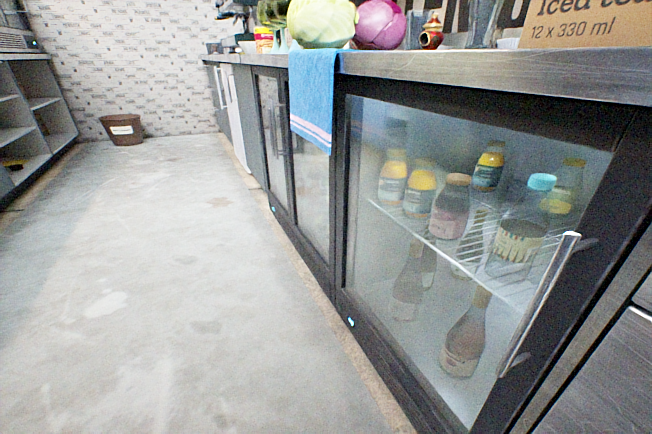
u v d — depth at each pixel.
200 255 1.392
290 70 0.799
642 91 0.208
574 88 0.243
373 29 0.859
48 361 0.902
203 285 1.211
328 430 0.743
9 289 1.177
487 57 0.304
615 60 0.217
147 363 0.900
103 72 2.947
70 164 2.533
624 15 0.334
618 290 0.286
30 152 2.351
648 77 0.204
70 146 2.988
